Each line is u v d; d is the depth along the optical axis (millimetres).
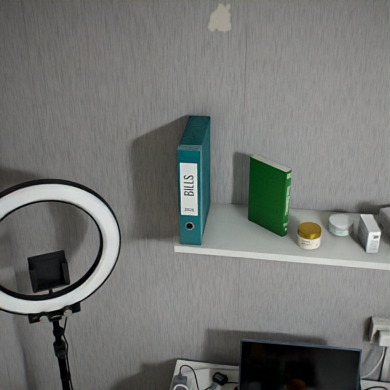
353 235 1534
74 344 2024
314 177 1590
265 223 1554
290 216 1609
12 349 1933
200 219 1464
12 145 1681
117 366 2044
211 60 1477
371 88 1452
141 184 1680
